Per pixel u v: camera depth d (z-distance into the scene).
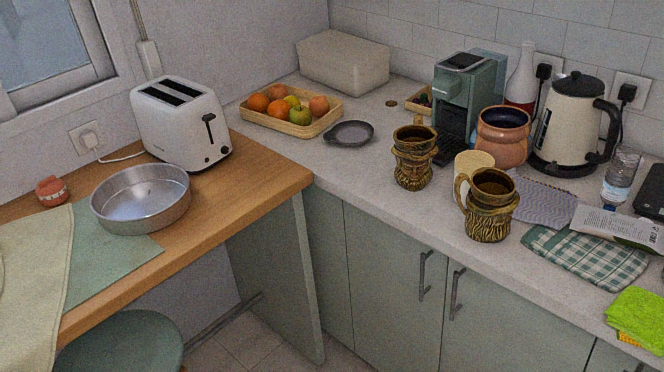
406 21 1.702
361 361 1.954
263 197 1.298
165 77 1.464
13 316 1.038
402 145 1.240
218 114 1.369
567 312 0.993
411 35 1.715
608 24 1.268
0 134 1.294
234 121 1.663
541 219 1.161
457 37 1.593
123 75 1.465
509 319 1.183
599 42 1.303
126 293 1.085
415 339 1.522
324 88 1.801
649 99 1.285
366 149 1.472
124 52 1.442
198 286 2.015
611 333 0.942
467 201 1.117
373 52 1.710
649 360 0.911
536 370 1.203
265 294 1.974
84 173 1.451
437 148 1.254
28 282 1.112
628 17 1.229
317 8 1.903
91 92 1.418
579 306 0.981
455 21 1.570
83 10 1.372
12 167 1.349
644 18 1.206
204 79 1.670
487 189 1.146
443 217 1.214
